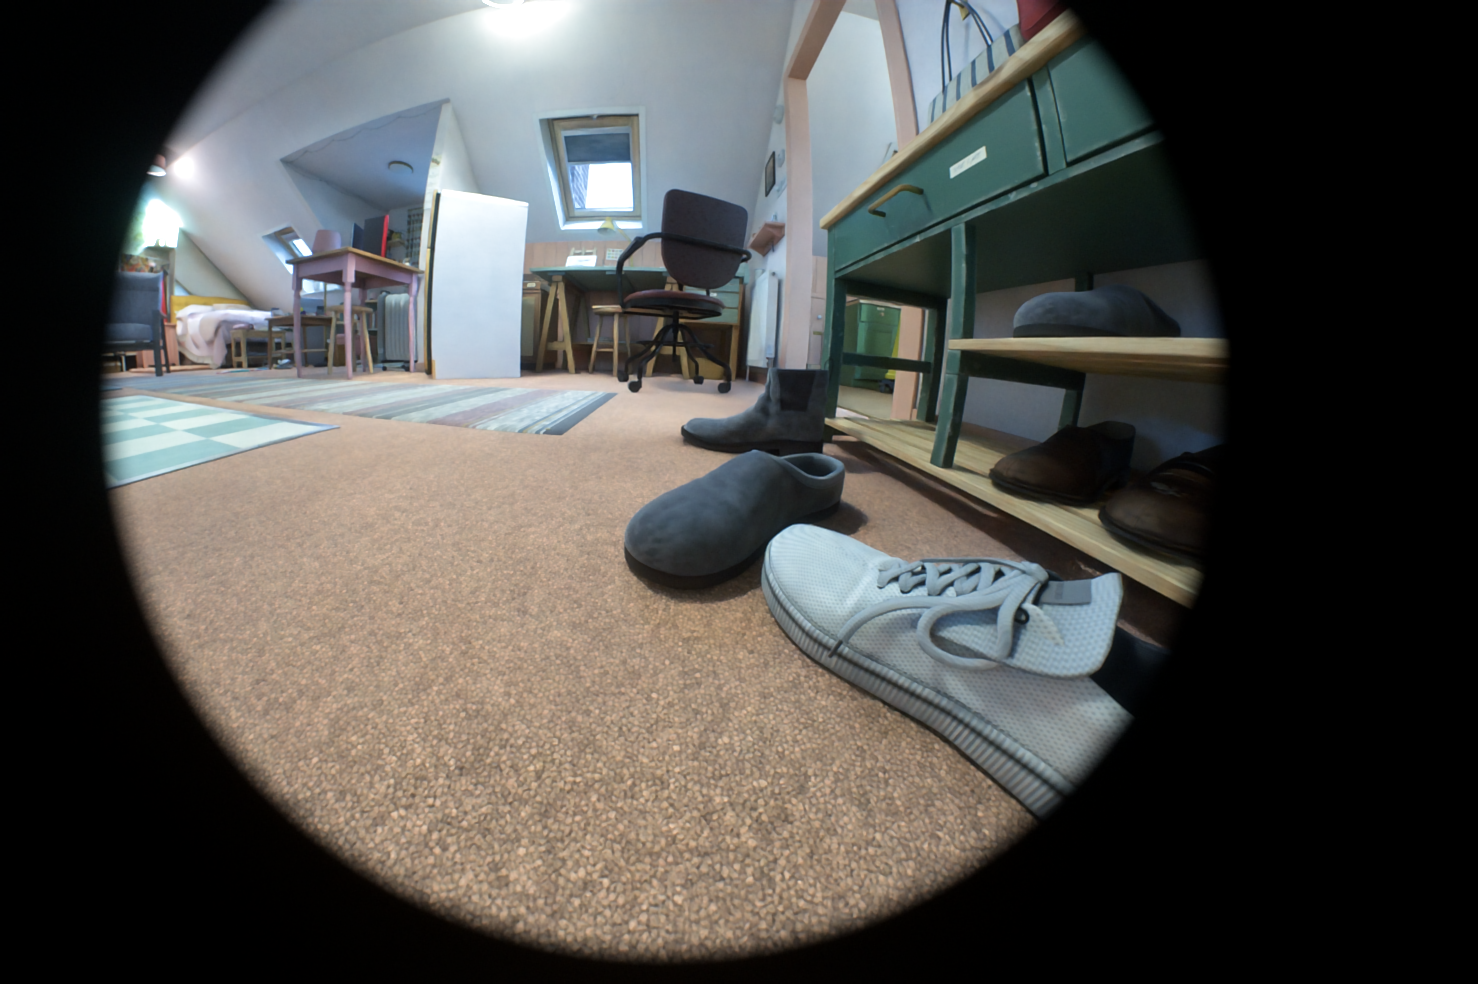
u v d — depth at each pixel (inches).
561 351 112.18
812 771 3.14
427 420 23.43
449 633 5.38
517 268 63.29
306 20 30.39
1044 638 2.40
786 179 62.18
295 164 68.16
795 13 44.40
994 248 11.07
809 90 60.44
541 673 4.92
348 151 71.79
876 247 16.16
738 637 6.18
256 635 3.47
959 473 10.81
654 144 77.05
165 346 50.28
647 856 2.11
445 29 46.24
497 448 18.62
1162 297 6.70
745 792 2.95
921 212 12.04
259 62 33.77
